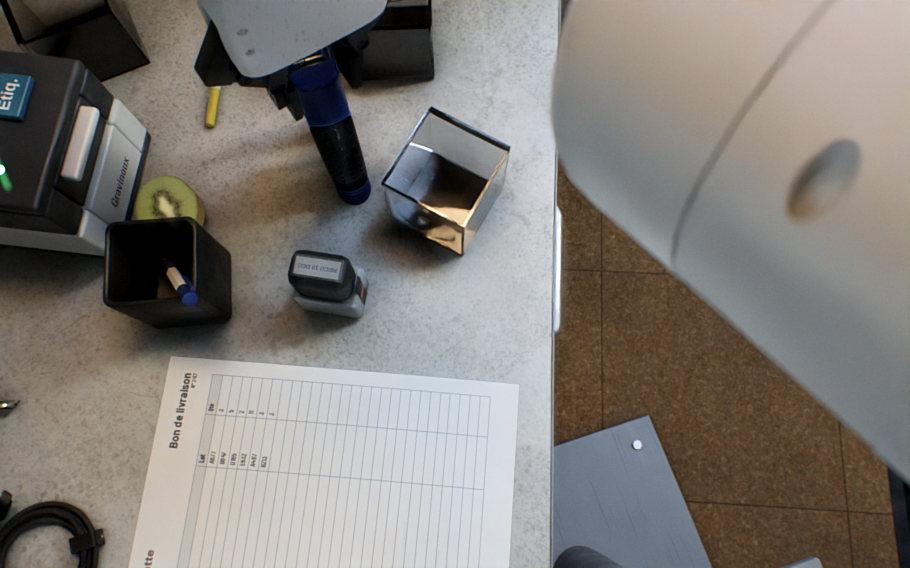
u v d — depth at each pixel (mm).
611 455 1440
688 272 116
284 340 582
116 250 525
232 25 344
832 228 86
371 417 565
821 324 94
